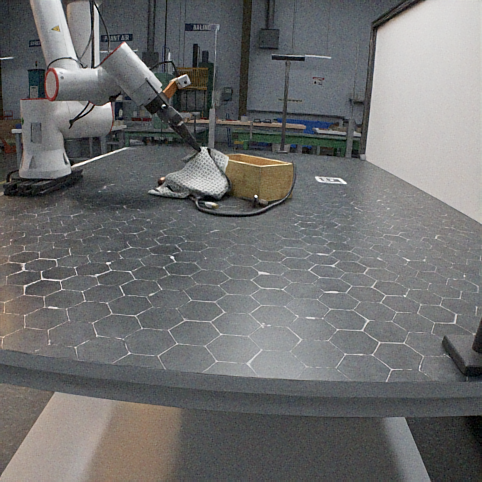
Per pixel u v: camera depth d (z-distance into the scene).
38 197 0.950
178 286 0.519
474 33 0.936
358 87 11.693
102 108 1.091
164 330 0.417
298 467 1.021
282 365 0.370
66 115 1.011
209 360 0.372
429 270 0.613
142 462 1.009
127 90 0.880
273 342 0.406
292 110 12.124
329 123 9.646
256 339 0.410
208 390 0.372
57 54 0.838
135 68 0.851
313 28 11.168
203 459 1.036
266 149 11.012
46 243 0.644
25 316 0.421
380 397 0.355
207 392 0.373
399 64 1.538
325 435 1.137
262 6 11.045
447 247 0.731
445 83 1.128
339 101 11.901
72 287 0.497
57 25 0.846
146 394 0.379
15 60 12.045
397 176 1.572
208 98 11.435
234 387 0.357
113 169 1.368
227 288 0.521
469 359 0.361
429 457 1.305
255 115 12.269
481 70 0.914
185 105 12.129
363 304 0.494
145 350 0.381
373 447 1.088
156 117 4.279
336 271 0.592
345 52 11.346
